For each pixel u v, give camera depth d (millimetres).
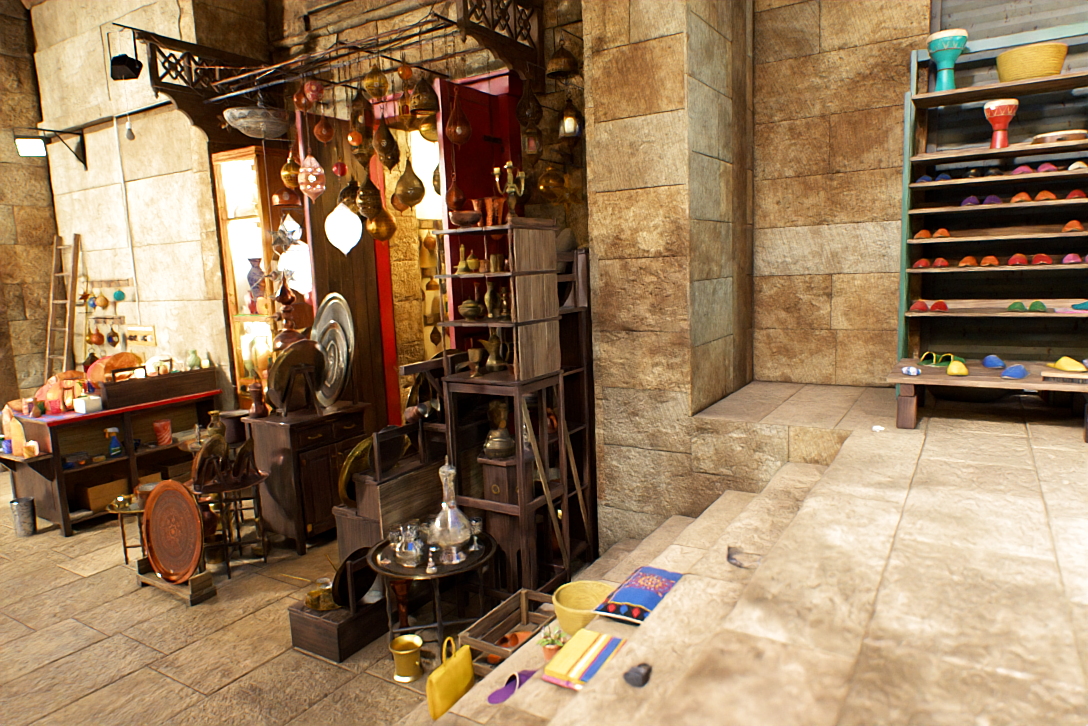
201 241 5895
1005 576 1800
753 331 4753
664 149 3649
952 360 3560
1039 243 3932
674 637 1935
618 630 2349
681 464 3860
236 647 3427
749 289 4635
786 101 4415
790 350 4628
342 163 4778
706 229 3868
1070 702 1293
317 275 5100
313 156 5023
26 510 5050
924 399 3827
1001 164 3981
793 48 4348
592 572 3666
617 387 4034
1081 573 1797
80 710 2965
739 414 3789
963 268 3701
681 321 3743
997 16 3886
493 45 4254
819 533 2132
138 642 3513
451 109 4355
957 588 1748
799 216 4475
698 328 3831
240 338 5903
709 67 3805
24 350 6977
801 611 1671
